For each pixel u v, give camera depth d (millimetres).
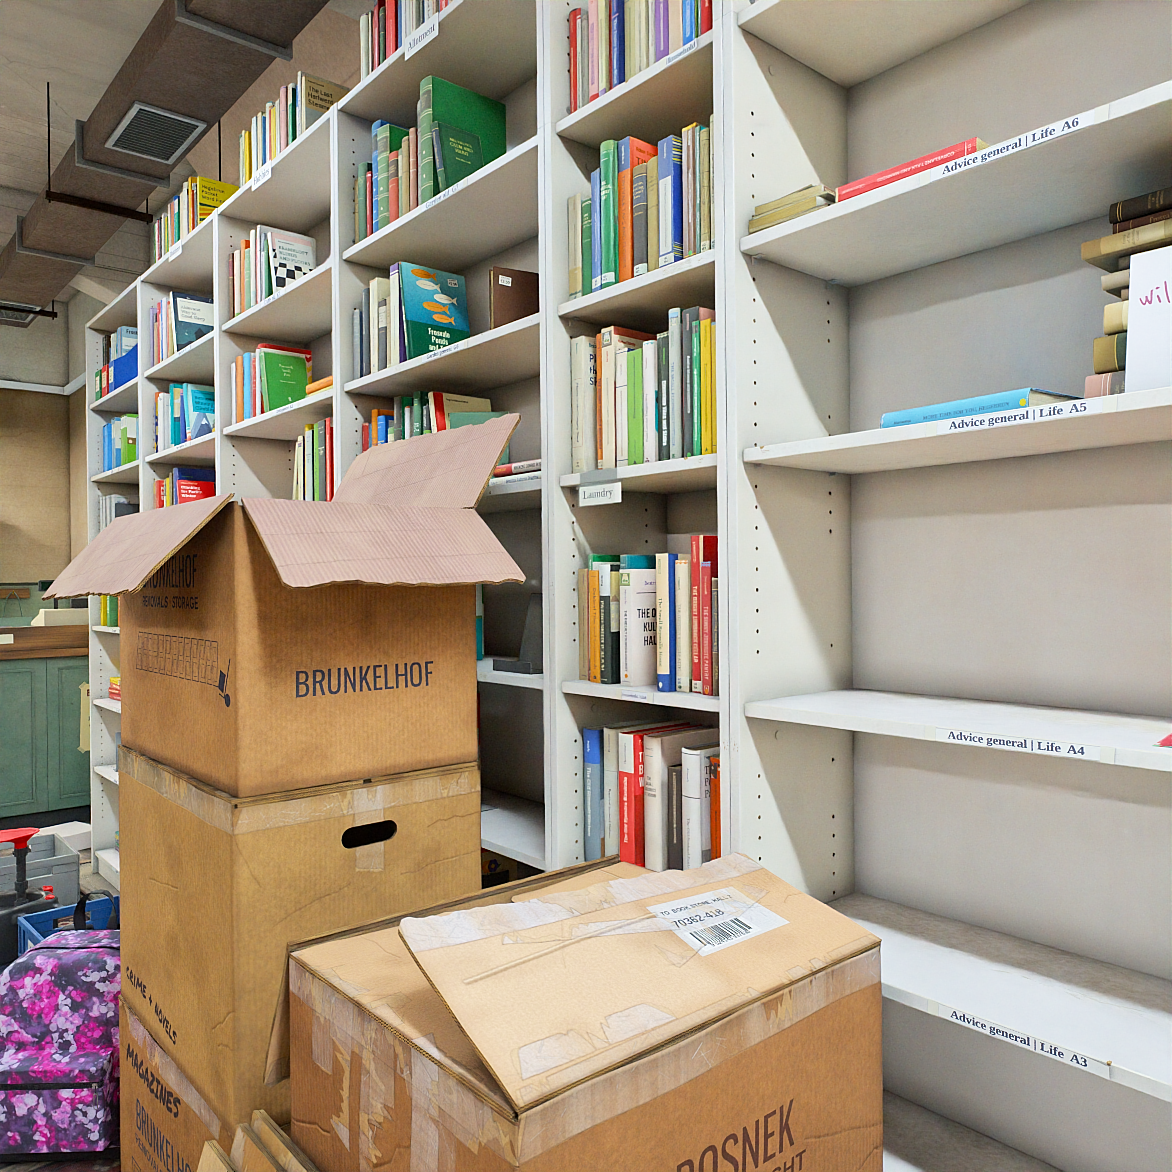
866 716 1153
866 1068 1070
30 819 4774
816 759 1399
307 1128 1057
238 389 2791
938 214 1164
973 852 1315
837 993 1039
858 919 1338
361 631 1420
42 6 3354
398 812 1449
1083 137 964
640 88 1448
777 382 1343
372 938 1134
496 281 1907
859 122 1442
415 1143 873
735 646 1288
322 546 1283
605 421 1542
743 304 1295
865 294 1437
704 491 1693
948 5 1246
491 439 1634
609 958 953
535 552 2075
